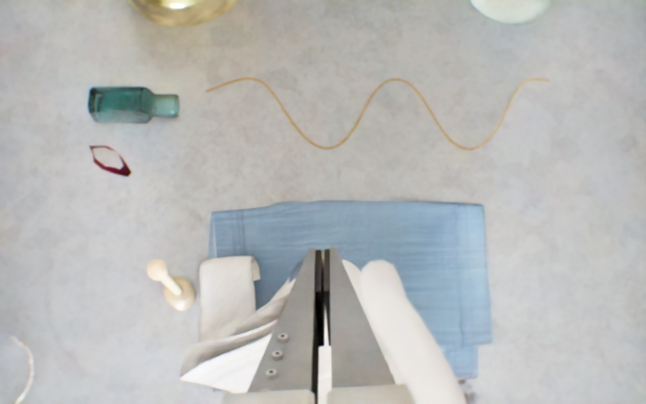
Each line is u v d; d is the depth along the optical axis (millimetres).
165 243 599
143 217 604
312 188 613
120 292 589
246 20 648
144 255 596
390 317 107
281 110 629
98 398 568
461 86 638
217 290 577
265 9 651
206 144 620
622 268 603
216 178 613
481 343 576
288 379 213
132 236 600
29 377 566
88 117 623
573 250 606
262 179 614
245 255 588
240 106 629
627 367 583
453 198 614
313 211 586
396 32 649
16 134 618
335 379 212
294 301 255
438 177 618
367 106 630
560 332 589
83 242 597
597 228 611
